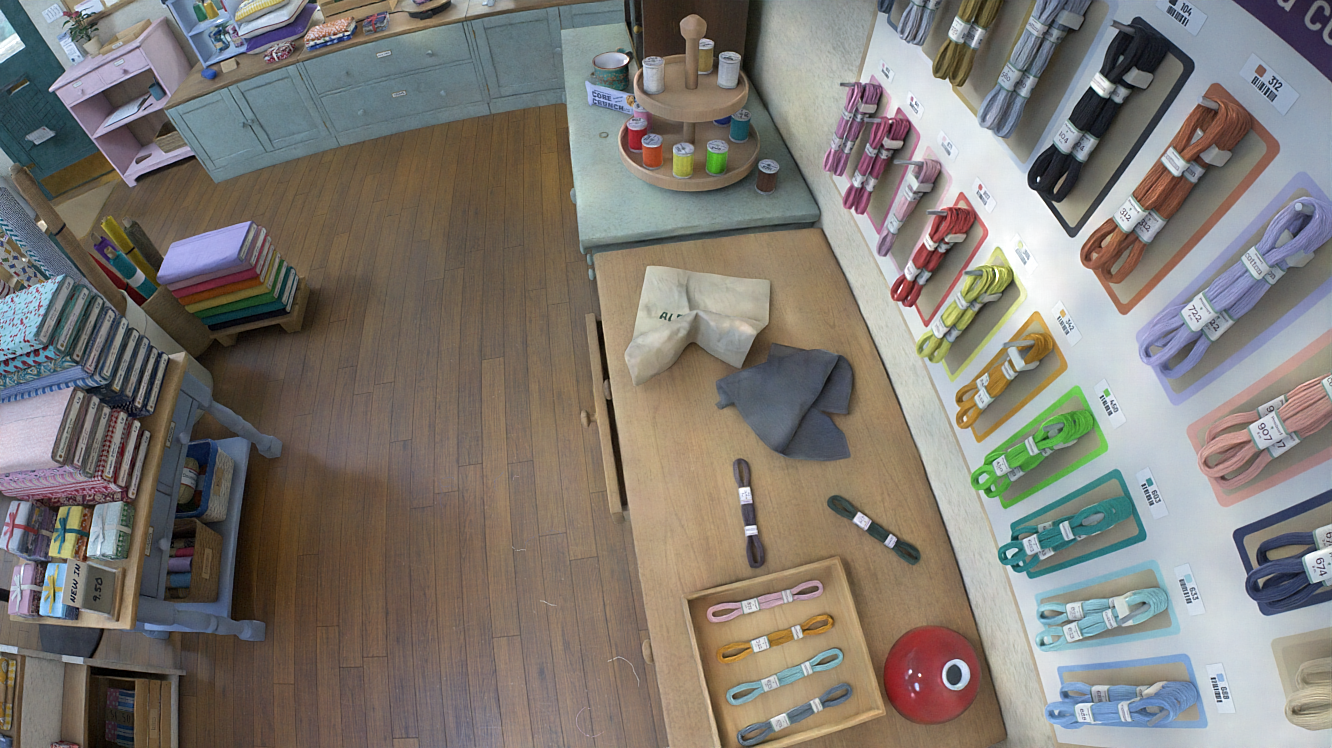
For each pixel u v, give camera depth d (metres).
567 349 1.818
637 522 0.671
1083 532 0.351
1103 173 0.323
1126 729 0.322
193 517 1.250
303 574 1.405
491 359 1.797
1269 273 0.192
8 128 1.969
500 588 1.418
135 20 1.905
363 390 1.734
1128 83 0.260
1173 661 0.284
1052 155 0.330
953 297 0.558
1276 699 0.192
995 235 0.468
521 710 1.251
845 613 0.605
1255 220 0.210
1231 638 0.236
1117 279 0.298
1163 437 0.303
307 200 2.262
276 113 2.195
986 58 0.415
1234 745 0.216
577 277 1.978
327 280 1.993
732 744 0.531
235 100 2.054
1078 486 0.397
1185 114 0.240
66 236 1.068
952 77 0.429
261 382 1.747
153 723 1.016
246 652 1.266
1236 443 0.226
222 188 2.369
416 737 1.195
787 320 0.829
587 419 0.915
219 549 1.295
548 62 2.373
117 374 0.932
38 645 1.148
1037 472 0.452
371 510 1.520
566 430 1.667
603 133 1.043
